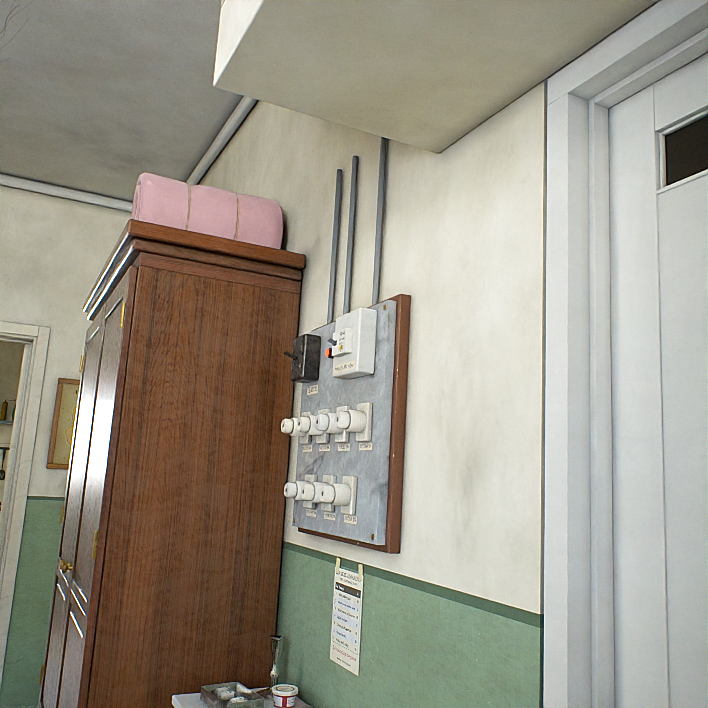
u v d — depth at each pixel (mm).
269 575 1977
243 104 2941
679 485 973
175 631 1845
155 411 1900
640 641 992
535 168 1216
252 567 1959
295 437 2050
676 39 1016
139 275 1932
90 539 1943
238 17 1187
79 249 4085
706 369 959
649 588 990
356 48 1163
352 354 1556
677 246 1029
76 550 2205
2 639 3632
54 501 3841
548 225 1165
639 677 986
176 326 1958
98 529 1800
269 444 2031
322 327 1847
